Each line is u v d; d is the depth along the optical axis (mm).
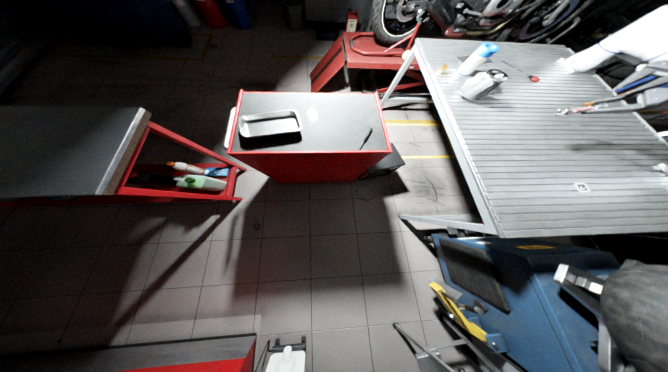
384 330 1034
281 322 1019
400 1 1107
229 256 1145
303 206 1316
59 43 1895
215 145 1488
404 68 1210
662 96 512
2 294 992
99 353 861
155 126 626
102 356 843
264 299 1060
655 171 724
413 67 1394
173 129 1528
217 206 1274
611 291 495
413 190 1430
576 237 1351
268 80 1864
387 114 1767
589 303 552
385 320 1055
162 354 843
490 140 723
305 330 1011
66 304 991
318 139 562
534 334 659
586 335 581
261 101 614
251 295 1064
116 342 939
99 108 541
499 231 577
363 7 2107
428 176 1494
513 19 1237
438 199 1411
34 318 958
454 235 1250
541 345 639
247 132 540
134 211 1224
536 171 672
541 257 678
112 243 1133
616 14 2010
